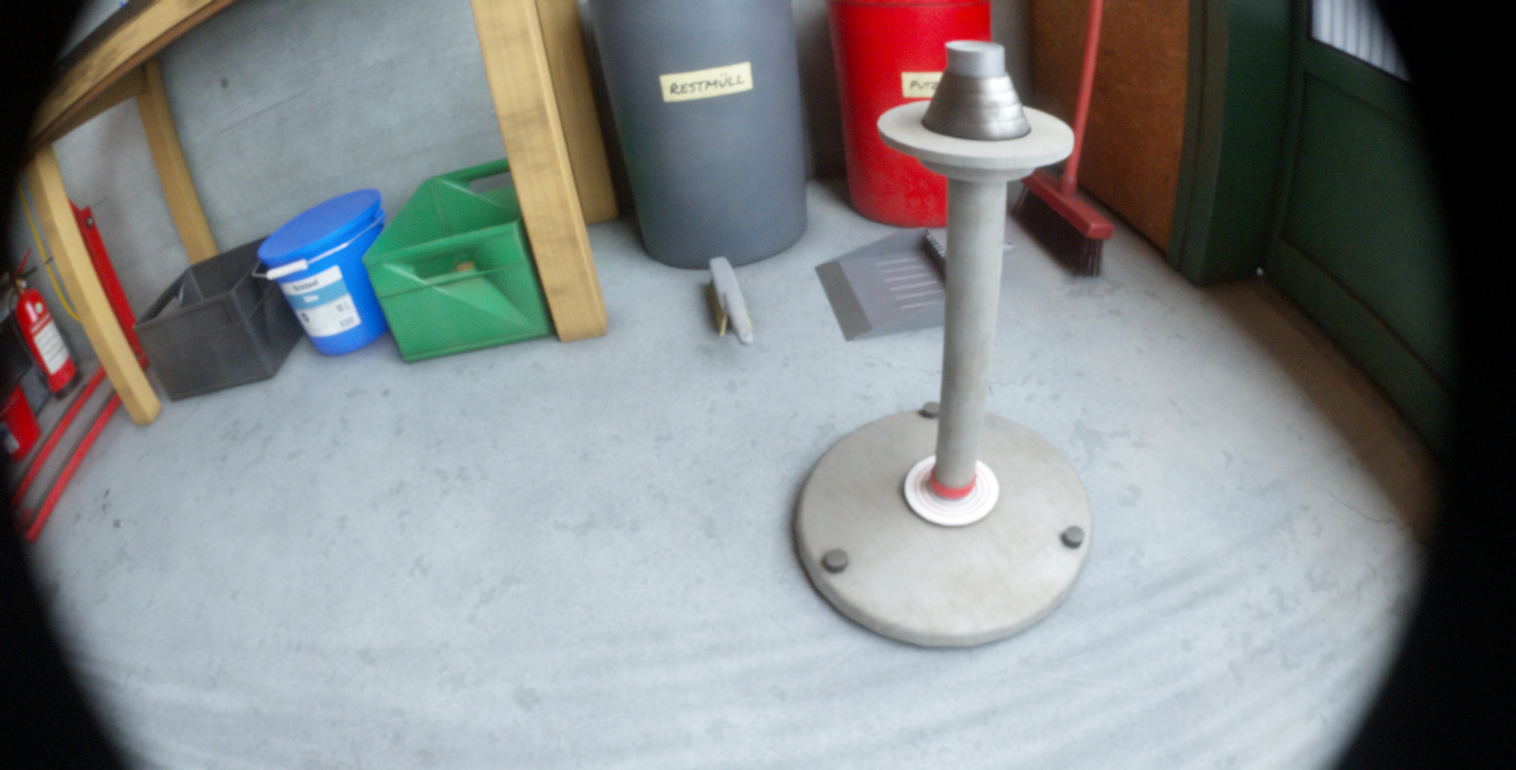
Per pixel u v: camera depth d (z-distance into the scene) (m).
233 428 1.043
